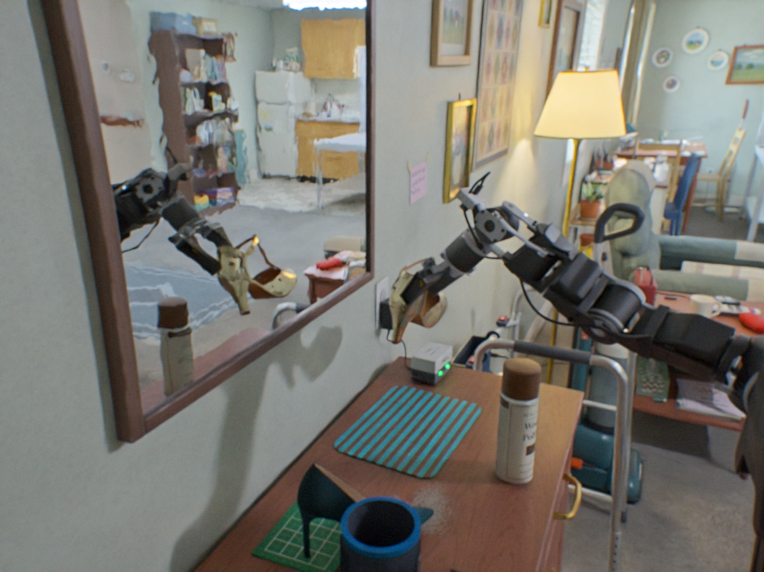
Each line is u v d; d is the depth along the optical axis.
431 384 1.496
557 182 3.910
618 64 6.031
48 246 0.672
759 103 7.347
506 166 2.571
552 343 2.991
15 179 0.632
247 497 1.098
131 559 0.861
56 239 0.679
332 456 1.218
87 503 0.775
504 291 2.921
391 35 1.369
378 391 1.461
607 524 2.371
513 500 1.107
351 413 1.368
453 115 1.777
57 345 0.700
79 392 0.736
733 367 0.868
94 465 0.774
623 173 3.146
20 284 0.651
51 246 0.675
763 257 3.498
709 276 3.008
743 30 7.216
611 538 1.833
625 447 2.293
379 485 1.137
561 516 1.153
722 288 2.939
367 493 1.116
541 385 1.504
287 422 1.186
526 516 1.071
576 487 1.230
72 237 0.696
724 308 2.684
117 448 0.802
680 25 7.403
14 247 0.640
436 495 1.114
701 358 0.873
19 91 0.626
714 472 2.699
